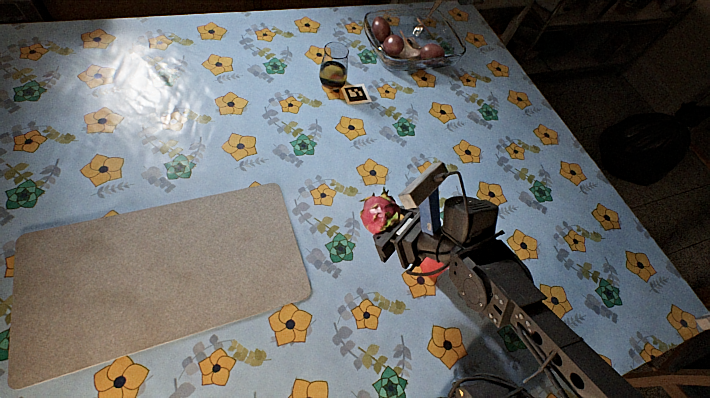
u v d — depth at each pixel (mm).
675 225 2090
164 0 1103
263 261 713
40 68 849
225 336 638
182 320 635
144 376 588
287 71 990
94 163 755
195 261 689
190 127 843
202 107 877
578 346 357
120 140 793
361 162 881
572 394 696
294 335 659
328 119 931
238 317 654
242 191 781
